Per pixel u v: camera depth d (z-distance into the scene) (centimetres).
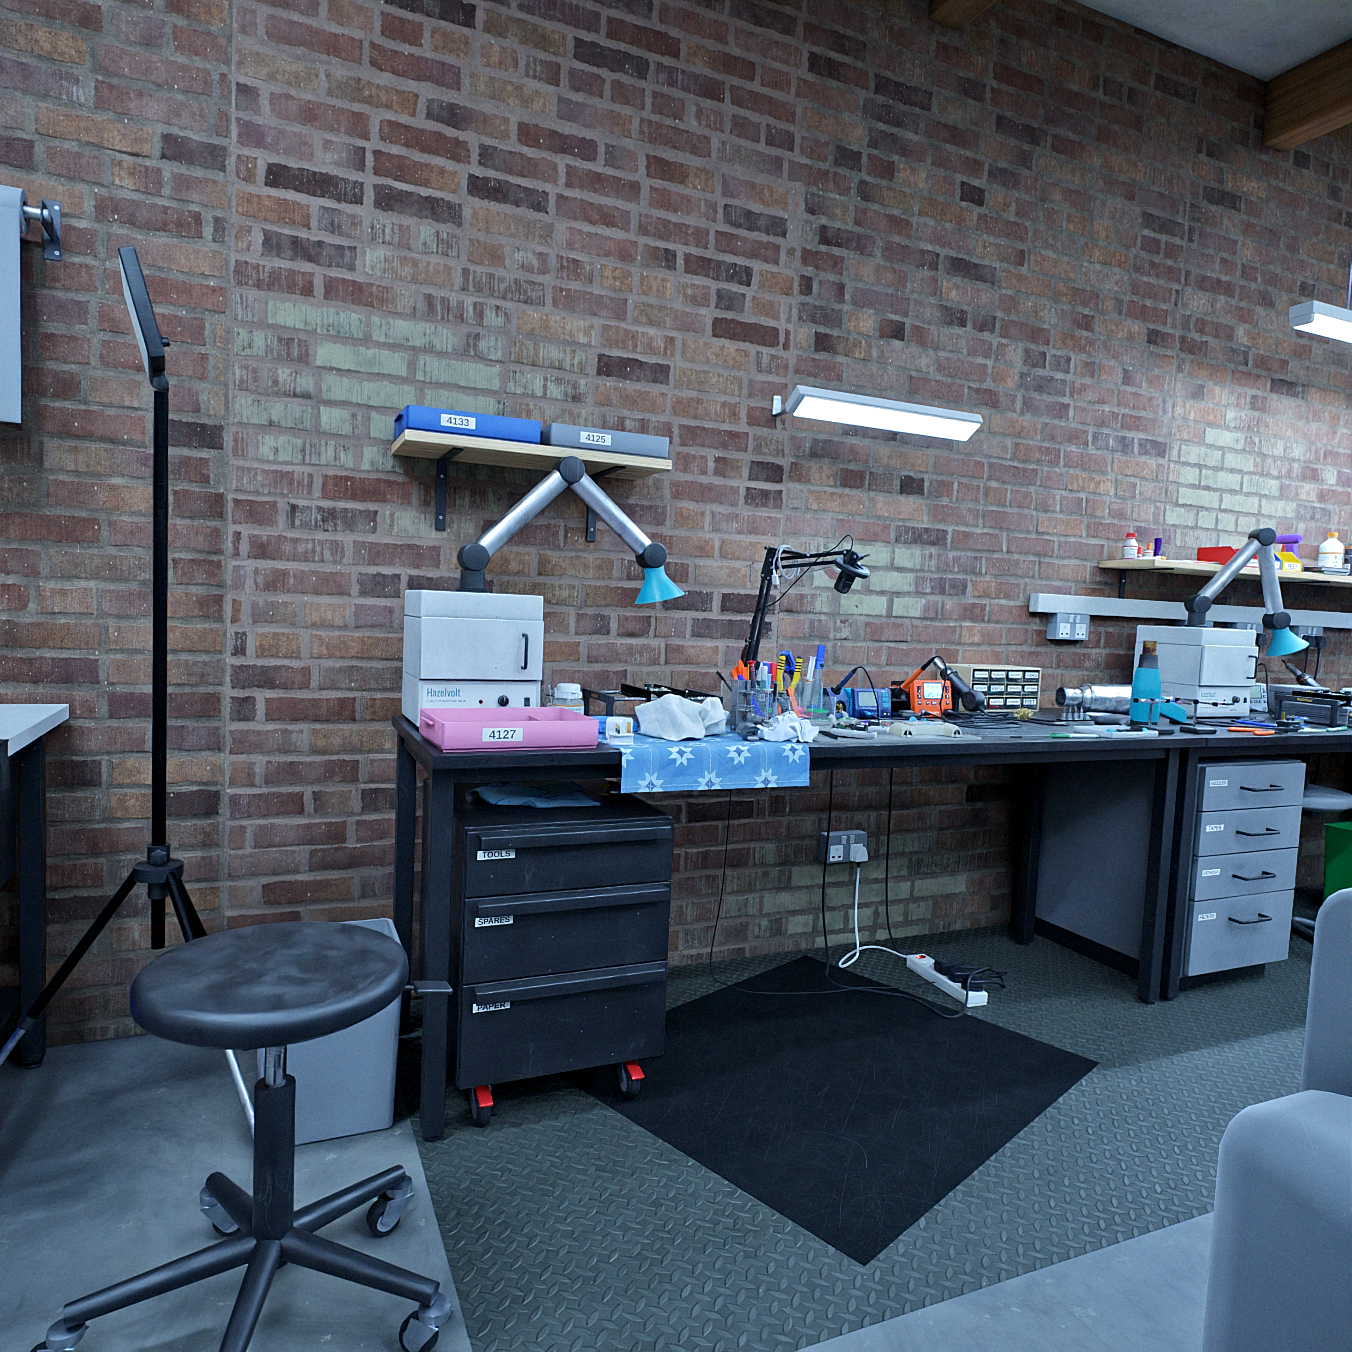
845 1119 185.9
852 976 260.0
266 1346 124.0
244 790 212.4
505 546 232.4
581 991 176.0
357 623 219.4
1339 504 365.6
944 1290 139.9
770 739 195.1
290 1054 166.5
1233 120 323.9
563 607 239.9
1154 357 318.0
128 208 193.9
